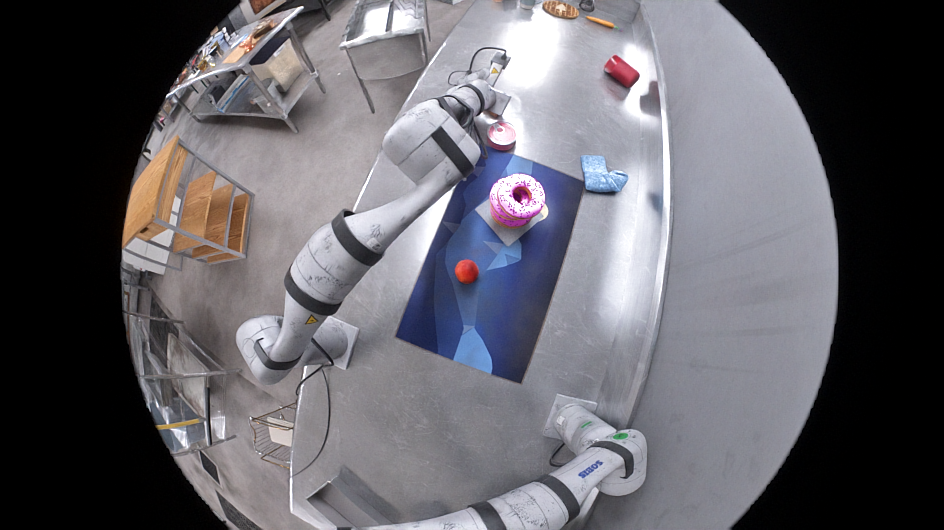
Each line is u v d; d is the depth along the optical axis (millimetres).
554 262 747
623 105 855
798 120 159
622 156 814
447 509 625
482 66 864
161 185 728
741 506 132
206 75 956
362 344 701
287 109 1569
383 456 650
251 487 1319
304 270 333
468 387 691
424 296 725
